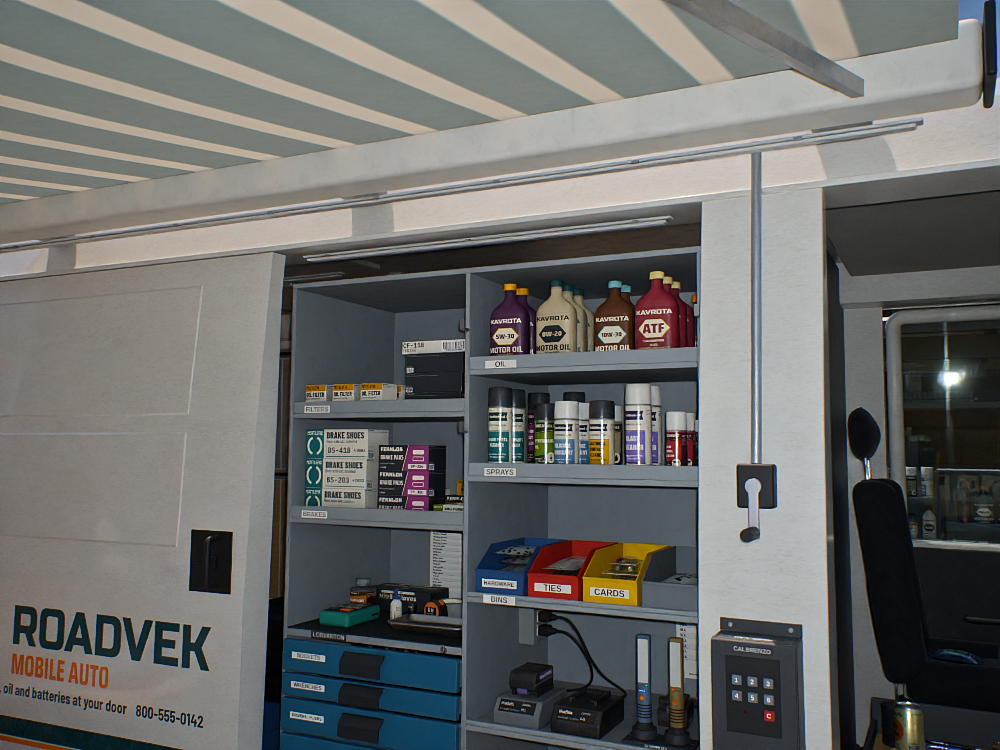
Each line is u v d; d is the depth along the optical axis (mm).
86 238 2721
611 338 2345
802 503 1865
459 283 2577
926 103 1757
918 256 3125
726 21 1335
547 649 2802
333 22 1391
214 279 2705
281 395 4848
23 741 2799
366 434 2572
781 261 1965
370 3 1325
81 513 2783
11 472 2949
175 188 2547
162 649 2582
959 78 1679
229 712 2458
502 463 2337
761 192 2002
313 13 1351
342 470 2596
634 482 2176
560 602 2236
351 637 2500
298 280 3769
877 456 3544
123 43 1437
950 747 2307
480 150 2118
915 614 2909
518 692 2336
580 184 2236
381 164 2241
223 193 2467
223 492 2553
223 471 2564
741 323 1979
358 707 2465
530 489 2726
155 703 2577
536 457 2429
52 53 1471
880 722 2443
